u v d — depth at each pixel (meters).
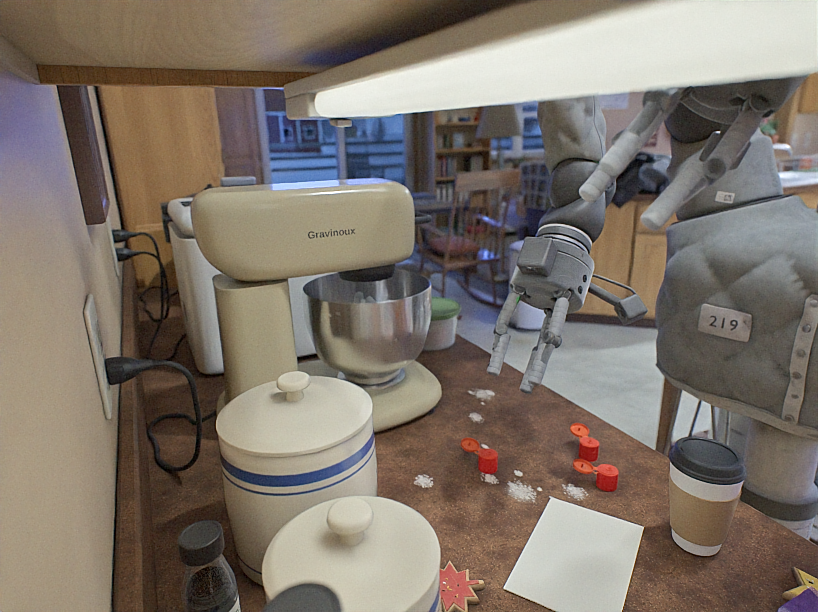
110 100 1.699
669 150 3.924
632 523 0.593
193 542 0.422
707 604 0.495
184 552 0.418
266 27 0.305
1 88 0.332
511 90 0.218
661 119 0.320
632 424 2.537
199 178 1.867
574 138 0.623
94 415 0.470
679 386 0.878
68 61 0.424
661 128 3.833
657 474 0.678
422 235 6.851
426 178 6.533
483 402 0.866
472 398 0.880
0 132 0.307
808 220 0.767
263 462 0.474
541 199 4.191
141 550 0.443
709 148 0.425
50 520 0.267
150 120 1.759
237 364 0.736
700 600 0.499
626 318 0.593
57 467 0.300
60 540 0.280
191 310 0.944
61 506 0.295
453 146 6.513
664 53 0.152
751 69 0.152
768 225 0.762
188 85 0.487
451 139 6.645
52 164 0.487
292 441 0.475
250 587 0.525
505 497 0.642
